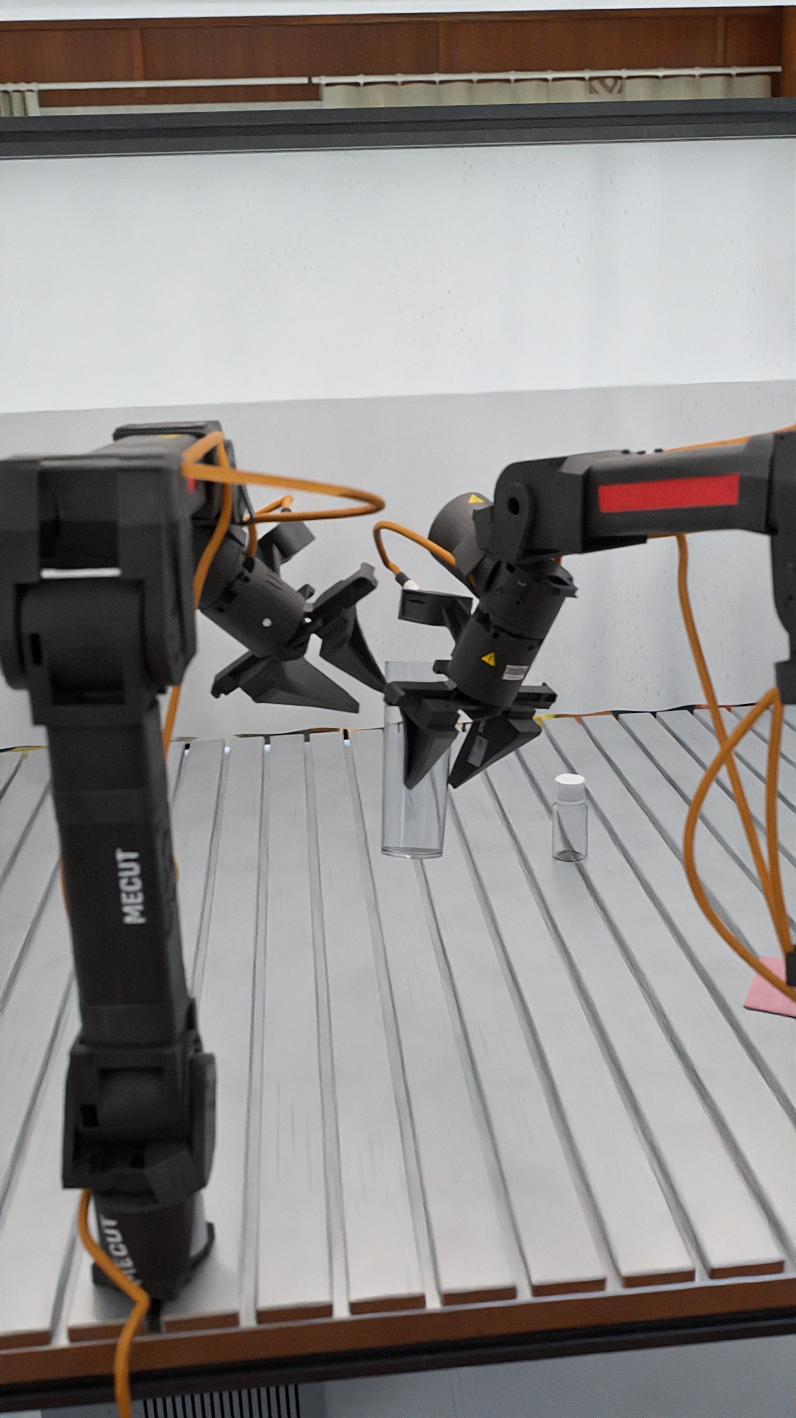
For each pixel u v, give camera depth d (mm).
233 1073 920
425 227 1512
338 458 1578
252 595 912
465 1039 974
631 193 1523
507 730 994
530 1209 770
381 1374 734
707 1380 1448
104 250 1488
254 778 1512
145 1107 698
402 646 1661
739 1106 861
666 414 1595
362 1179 802
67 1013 1033
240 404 1545
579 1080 897
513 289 1539
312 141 1424
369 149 1458
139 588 630
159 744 676
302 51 2676
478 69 2717
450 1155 822
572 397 1580
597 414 1594
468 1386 1452
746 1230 746
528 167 1503
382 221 1509
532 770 1504
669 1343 746
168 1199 698
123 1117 700
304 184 1485
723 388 1597
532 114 1436
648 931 1106
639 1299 722
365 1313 708
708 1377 1452
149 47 2648
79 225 1476
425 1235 769
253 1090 920
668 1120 849
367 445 1578
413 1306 709
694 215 1534
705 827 1321
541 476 853
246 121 1412
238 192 1475
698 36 2737
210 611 915
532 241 1528
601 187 1515
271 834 1345
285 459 1579
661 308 1558
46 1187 806
